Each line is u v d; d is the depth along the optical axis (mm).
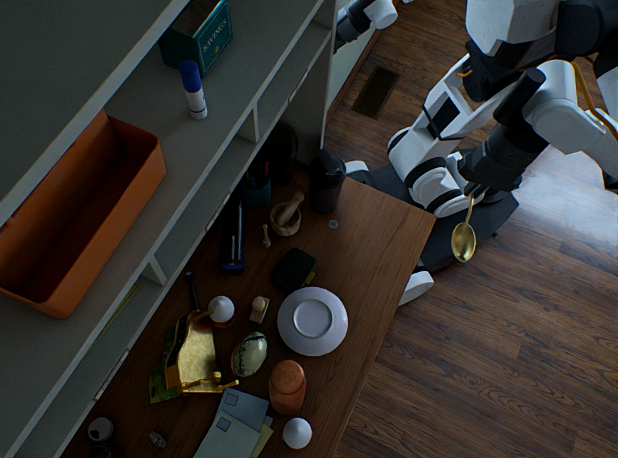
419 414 1976
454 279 2200
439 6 2832
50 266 692
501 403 2004
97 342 782
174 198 743
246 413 1219
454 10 2824
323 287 1359
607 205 2369
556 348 2097
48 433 731
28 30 497
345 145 2456
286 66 1008
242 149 929
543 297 2182
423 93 2594
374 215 1450
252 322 1315
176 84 824
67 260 696
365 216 1448
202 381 1104
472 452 1930
